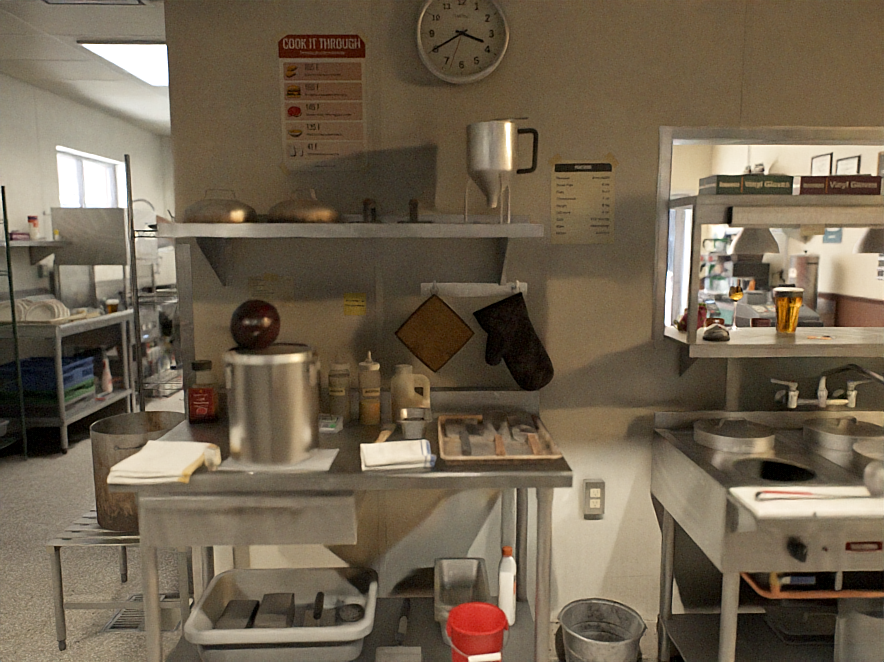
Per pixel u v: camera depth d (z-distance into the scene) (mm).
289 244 2304
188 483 1766
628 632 2367
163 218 7946
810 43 2264
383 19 2218
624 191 2312
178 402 6539
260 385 1775
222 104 2239
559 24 2235
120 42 4455
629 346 2382
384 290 2333
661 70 2263
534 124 2274
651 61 2258
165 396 6738
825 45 2267
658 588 2503
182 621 2550
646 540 2478
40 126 5810
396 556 2459
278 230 1997
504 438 2064
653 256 2343
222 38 2212
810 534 1823
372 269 2323
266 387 1776
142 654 2535
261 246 2303
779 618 2340
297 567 2455
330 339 2350
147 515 1778
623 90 2268
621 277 2350
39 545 3448
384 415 2340
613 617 2410
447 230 2011
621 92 2269
